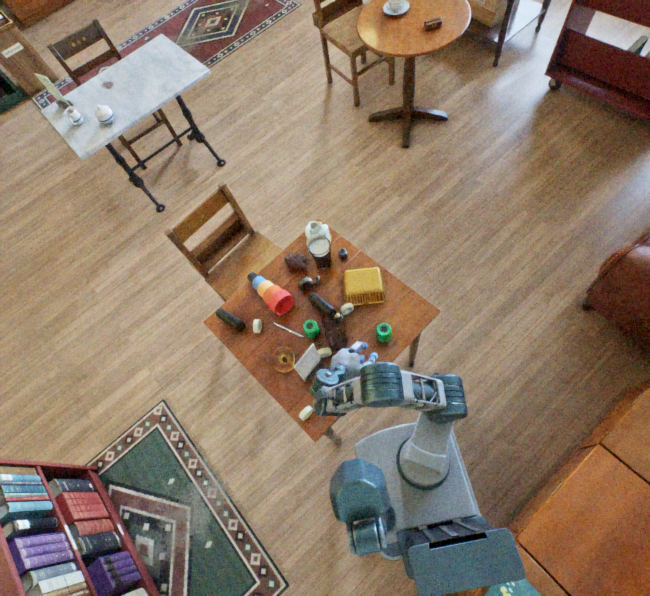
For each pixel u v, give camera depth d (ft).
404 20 8.038
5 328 9.310
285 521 6.763
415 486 3.973
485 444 6.807
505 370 7.268
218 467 7.295
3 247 10.404
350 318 5.513
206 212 6.594
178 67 8.609
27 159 11.745
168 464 7.434
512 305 7.758
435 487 3.943
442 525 3.789
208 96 11.752
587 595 4.672
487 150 9.416
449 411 3.542
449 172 9.311
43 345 8.961
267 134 10.722
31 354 8.908
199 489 7.167
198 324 8.603
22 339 9.112
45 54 13.926
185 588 6.557
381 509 1.977
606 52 8.565
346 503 1.975
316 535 6.608
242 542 6.711
